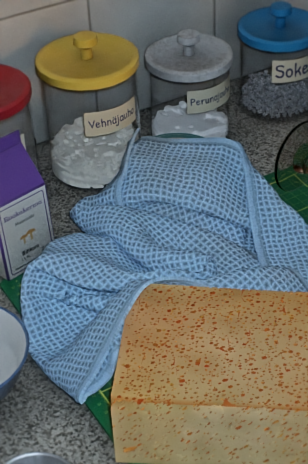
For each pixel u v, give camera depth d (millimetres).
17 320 759
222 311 724
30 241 855
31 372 777
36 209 845
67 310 807
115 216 841
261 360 683
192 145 900
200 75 951
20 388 764
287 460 680
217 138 897
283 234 857
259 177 873
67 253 797
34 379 770
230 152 890
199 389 664
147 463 696
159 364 683
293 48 994
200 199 854
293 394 658
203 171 868
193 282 744
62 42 950
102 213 850
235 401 655
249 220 865
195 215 873
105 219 843
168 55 983
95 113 910
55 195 964
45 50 936
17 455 712
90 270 783
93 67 908
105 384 758
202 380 670
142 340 703
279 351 690
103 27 998
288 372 674
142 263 808
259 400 654
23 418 739
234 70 1119
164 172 868
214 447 679
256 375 672
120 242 824
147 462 696
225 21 1074
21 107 867
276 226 860
